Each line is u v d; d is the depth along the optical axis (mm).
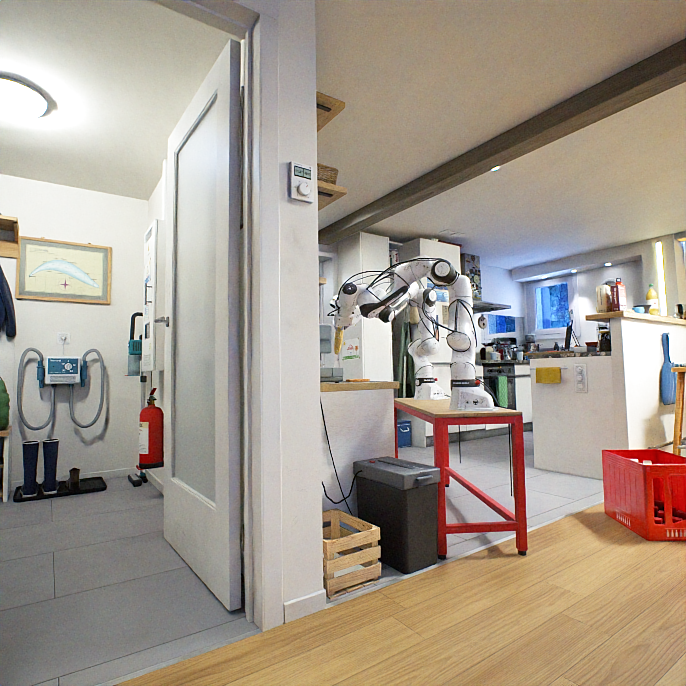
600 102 2200
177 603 1490
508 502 2573
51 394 3125
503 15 1780
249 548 1387
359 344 4312
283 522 1395
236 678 1112
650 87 2064
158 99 2298
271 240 1425
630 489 2070
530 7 1739
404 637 1279
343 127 2610
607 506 2290
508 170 3209
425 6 1733
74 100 2281
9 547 1984
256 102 1457
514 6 1734
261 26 1458
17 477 3026
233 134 1542
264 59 1455
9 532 2179
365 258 4369
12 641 1266
